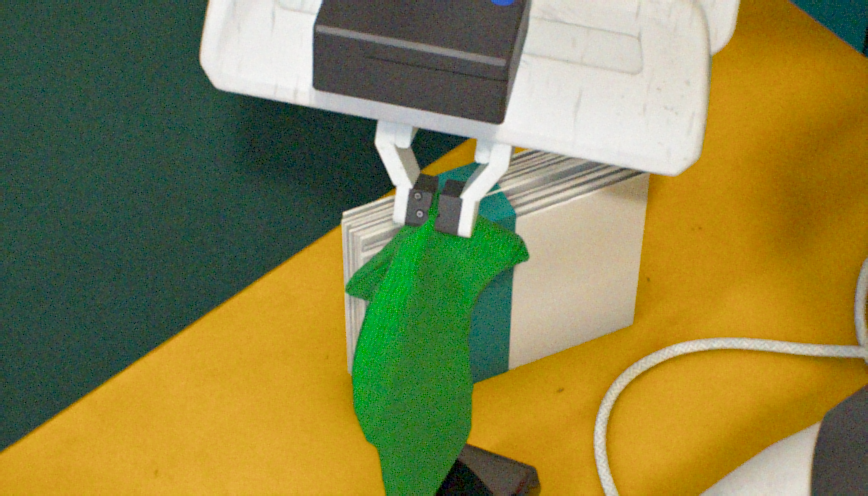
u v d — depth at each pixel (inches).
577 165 43.36
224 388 46.07
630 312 46.74
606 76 35.09
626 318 46.84
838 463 25.85
